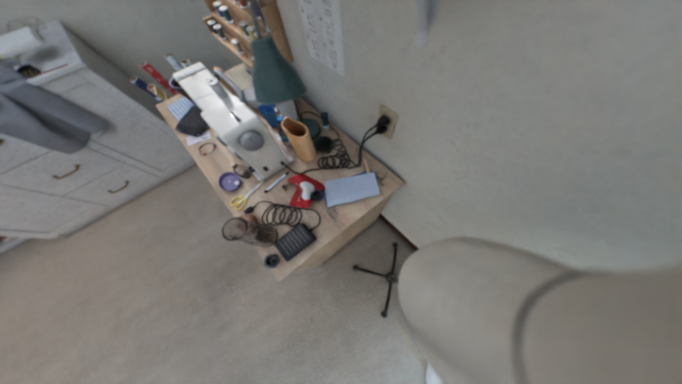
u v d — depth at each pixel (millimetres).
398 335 1132
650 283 107
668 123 224
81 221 1502
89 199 1416
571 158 309
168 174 1634
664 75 206
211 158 837
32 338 1276
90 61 1061
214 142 873
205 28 1513
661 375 73
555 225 408
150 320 1262
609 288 125
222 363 1142
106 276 1399
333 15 473
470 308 219
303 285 1275
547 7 230
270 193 746
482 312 206
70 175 1244
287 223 683
